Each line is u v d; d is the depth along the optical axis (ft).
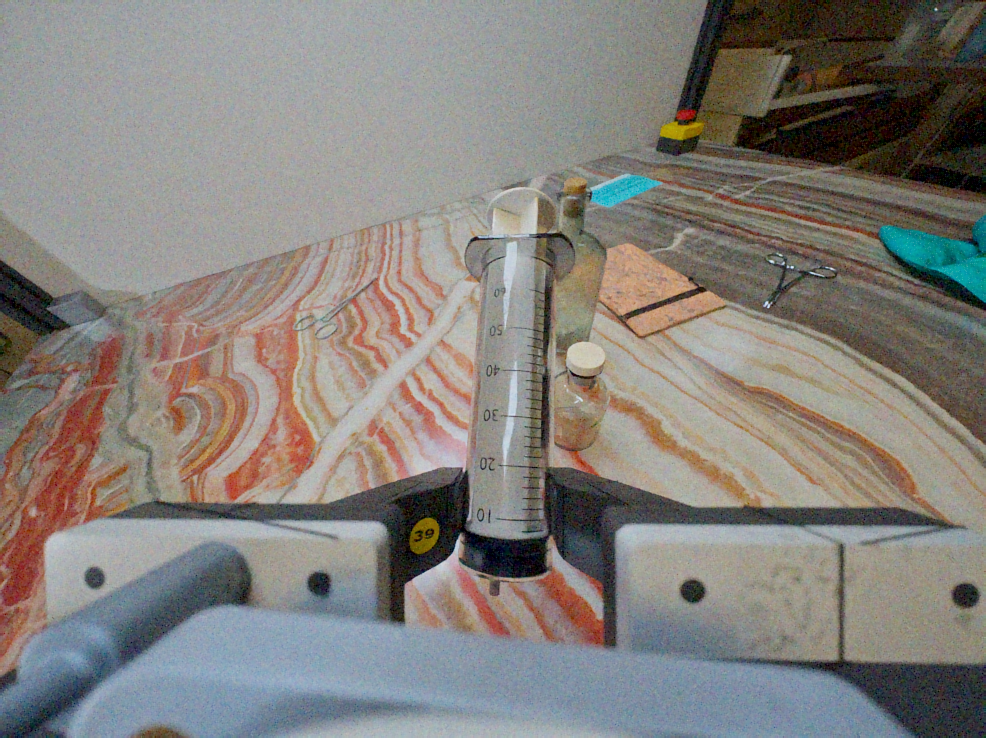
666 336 1.181
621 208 1.958
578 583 0.697
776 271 1.387
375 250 1.880
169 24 1.261
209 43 1.336
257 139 1.593
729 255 1.503
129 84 1.306
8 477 1.025
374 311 1.461
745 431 0.900
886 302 1.195
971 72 2.920
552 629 0.649
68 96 1.255
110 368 1.358
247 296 1.658
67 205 1.432
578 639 0.634
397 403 1.084
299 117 1.615
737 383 1.011
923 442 0.832
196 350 1.387
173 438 1.071
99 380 1.311
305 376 1.214
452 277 1.597
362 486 0.894
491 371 0.336
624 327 1.235
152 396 1.218
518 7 1.752
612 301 1.296
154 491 0.943
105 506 0.925
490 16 1.719
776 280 1.344
